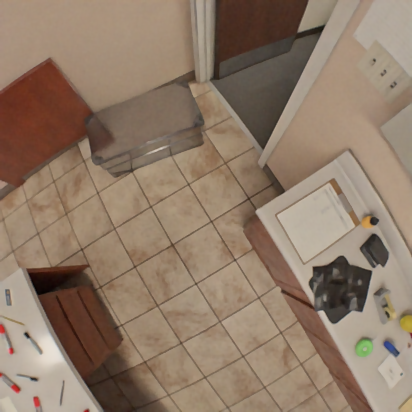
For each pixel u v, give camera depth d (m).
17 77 1.020
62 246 1.699
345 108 0.760
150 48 1.440
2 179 1.569
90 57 1.232
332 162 0.940
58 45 1.026
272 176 1.730
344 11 0.506
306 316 1.213
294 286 1.119
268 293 1.650
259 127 1.909
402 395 0.727
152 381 1.502
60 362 0.848
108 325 1.441
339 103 0.772
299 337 1.580
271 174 1.726
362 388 0.755
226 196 1.790
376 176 0.792
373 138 0.713
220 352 1.559
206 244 1.719
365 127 0.721
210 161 1.844
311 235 0.875
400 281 0.838
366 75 0.590
